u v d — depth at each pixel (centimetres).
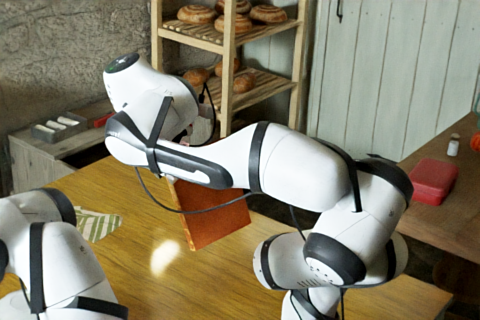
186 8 341.4
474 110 288.3
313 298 148.0
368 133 372.5
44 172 287.3
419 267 336.1
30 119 305.4
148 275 198.1
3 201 110.0
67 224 106.6
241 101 344.0
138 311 184.1
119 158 123.2
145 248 209.7
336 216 110.6
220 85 361.7
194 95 126.4
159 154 117.1
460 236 220.8
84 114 316.4
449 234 223.0
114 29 326.1
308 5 355.9
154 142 117.7
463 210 234.4
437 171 242.0
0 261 103.3
